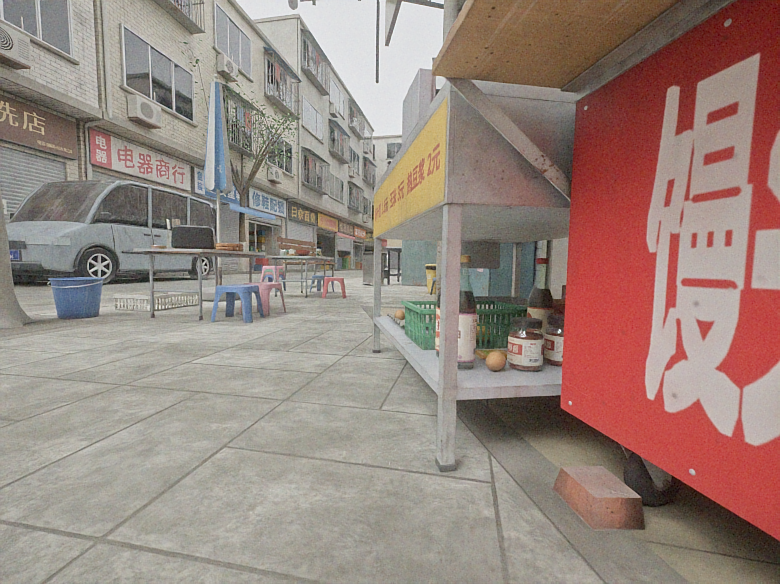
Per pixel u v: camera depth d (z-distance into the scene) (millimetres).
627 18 491
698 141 466
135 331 2134
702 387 459
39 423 928
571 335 695
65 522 582
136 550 528
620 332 583
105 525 575
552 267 3020
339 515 601
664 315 509
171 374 1333
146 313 2867
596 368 633
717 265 443
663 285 511
